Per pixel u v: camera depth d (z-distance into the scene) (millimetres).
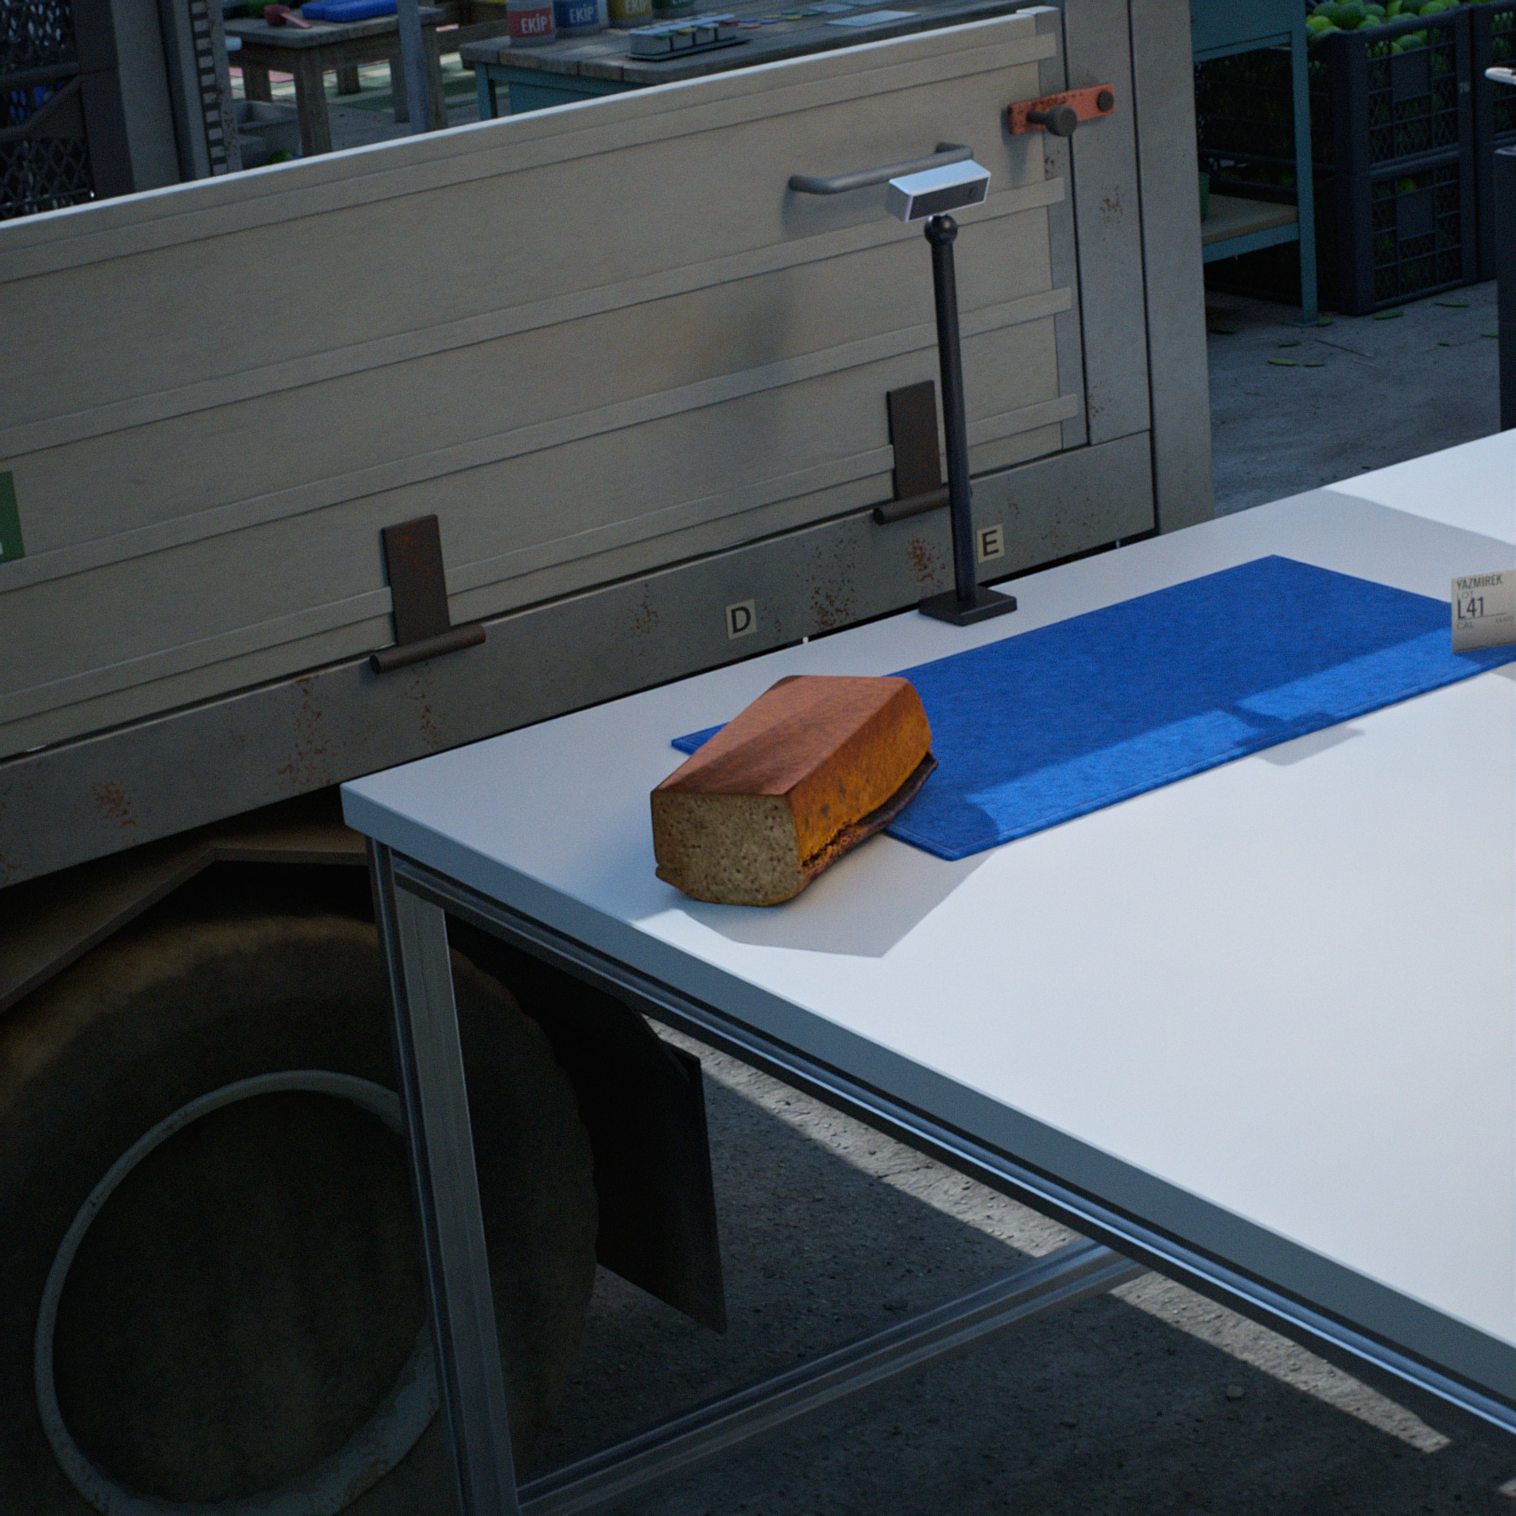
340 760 2934
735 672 2941
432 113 8786
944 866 2503
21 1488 2943
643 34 6499
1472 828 2484
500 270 2920
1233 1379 3494
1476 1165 2011
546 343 2962
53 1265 2924
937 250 2928
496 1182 3167
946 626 3007
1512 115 7651
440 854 2661
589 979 2545
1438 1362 1875
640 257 2998
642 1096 3333
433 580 2941
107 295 2718
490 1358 2917
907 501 3210
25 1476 2945
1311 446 6597
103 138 4103
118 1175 2942
